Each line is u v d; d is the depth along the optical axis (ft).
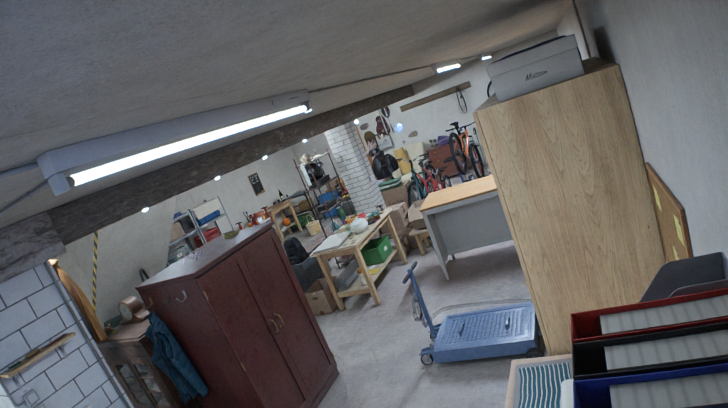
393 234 19.224
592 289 6.083
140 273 18.188
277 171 35.785
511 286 14.074
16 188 4.154
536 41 28.562
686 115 2.705
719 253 2.298
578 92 5.304
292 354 11.306
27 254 8.194
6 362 7.660
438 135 33.286
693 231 3.413
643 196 5.421
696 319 1.907
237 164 14.472
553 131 5.573
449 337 11.559
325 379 12.216
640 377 1.712
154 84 2.632
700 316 1.913
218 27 2.072
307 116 17.524
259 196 33.135
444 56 12.456
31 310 8.325
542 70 5.533
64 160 3.213
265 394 10.134
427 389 10.761
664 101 3.241
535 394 5.802
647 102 3.978
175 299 9.823
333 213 35.496
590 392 1.819
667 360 1.758
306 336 12.018
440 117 32.755
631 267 5.776
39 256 8.395
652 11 2.765
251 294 10.615
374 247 19.779
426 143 33.849
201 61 2.572
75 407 8.572
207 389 10.471
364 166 22.485
